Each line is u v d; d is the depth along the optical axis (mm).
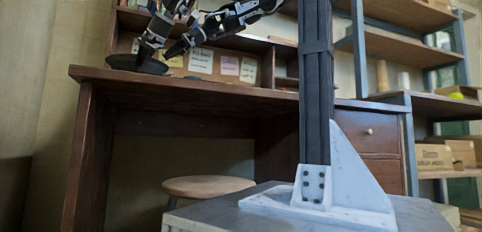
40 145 982
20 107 841
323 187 427
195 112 1149
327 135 450
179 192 657
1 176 765
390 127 959
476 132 2450
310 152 462
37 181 962
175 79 614
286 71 1500
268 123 1212
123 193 1072
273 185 665
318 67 486
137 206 1086
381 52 1721
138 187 1099
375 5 1703
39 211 952
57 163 995
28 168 942
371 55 1784
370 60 1825
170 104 915
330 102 474
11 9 737
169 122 1161
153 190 1121
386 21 1913
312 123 468
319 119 462
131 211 1075
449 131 2376
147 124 1121
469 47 2565
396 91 1209
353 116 889
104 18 1143
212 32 810
